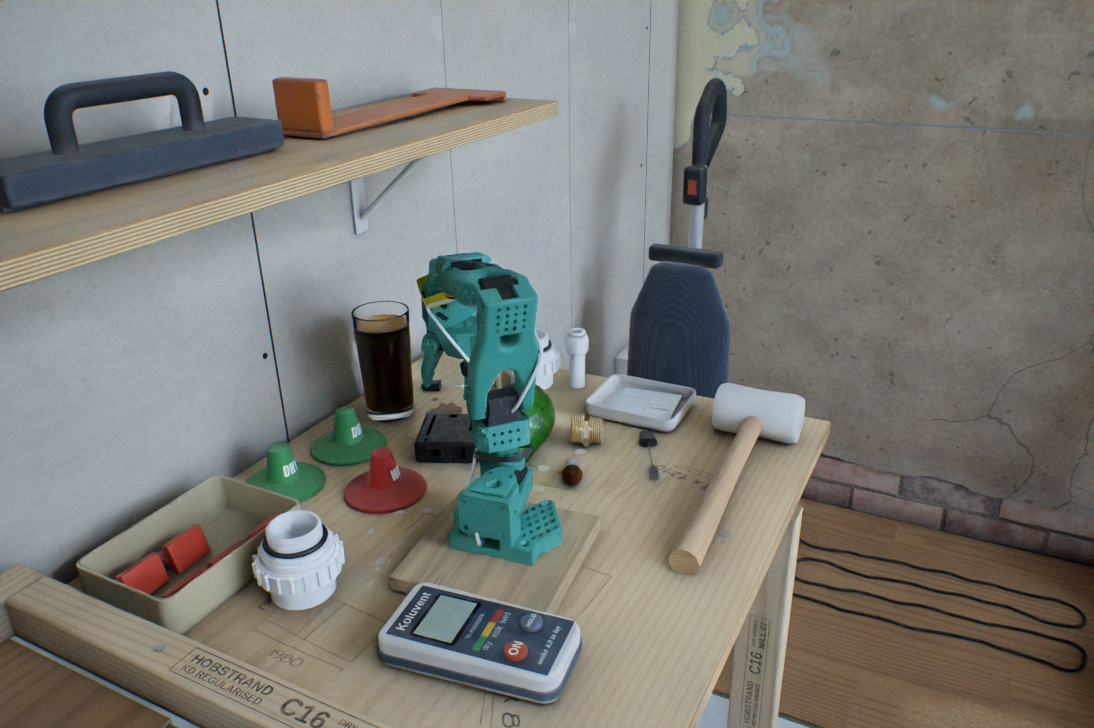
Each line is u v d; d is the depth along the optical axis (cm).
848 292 207.1
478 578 78.4
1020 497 206.4
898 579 200.9
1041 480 202.6
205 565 83.4
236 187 66.9
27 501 78.4
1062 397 193.7
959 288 195.1
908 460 215.8
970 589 197.2
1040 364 193.2
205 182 68.8
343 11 103.4
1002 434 202.8
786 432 100.2
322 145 82.8
